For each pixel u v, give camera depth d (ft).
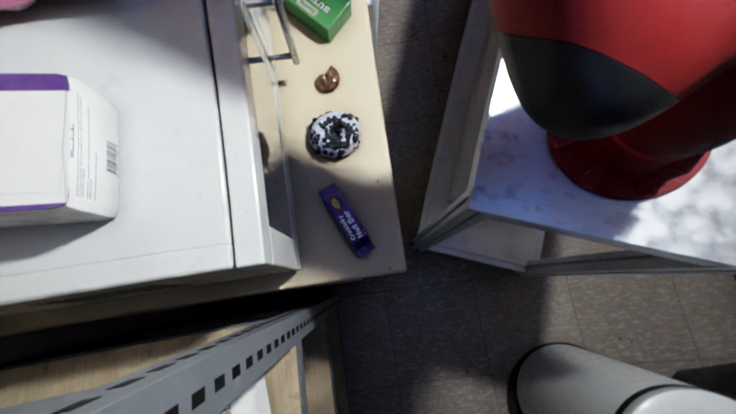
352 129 2.368
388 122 5.599
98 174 1.429
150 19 1.634
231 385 1.117
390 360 5.137
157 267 1.493
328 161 2.454
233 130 1.571
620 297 5.205
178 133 1.566
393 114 5.614
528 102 1.320
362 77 2.529
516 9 1.119
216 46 1.622
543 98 1.262
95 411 0.610
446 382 5.090
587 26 1.085
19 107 1.339
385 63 5.725
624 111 1.231
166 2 1.643
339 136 2.378
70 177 1.311
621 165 2.192
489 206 2.326
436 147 5.158
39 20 1.637
